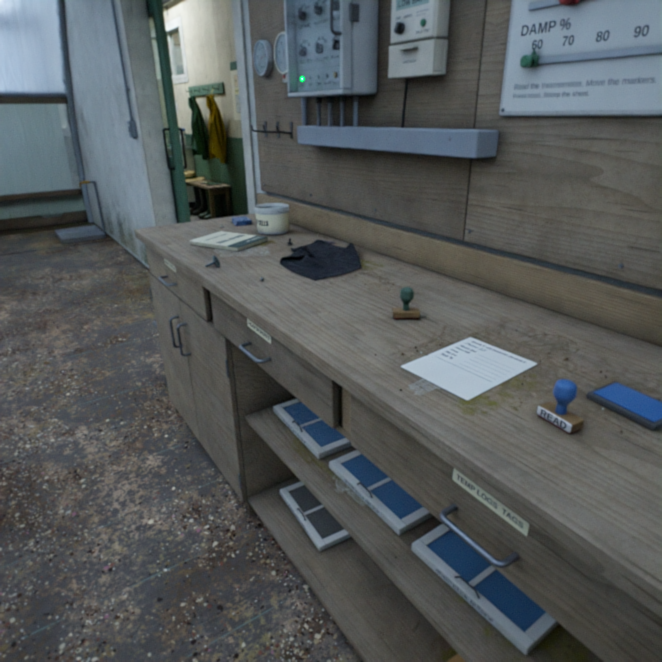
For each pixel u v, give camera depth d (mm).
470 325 1075
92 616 1425
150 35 3542
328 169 1791
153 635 1370
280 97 1946
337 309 1174
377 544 1118
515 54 1080
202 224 2092
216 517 1766
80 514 1790
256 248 1710
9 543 1673
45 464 2049
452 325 1076
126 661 1306
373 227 1620
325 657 1307
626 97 919
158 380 2679
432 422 745
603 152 988
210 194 6320
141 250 4683
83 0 4258
